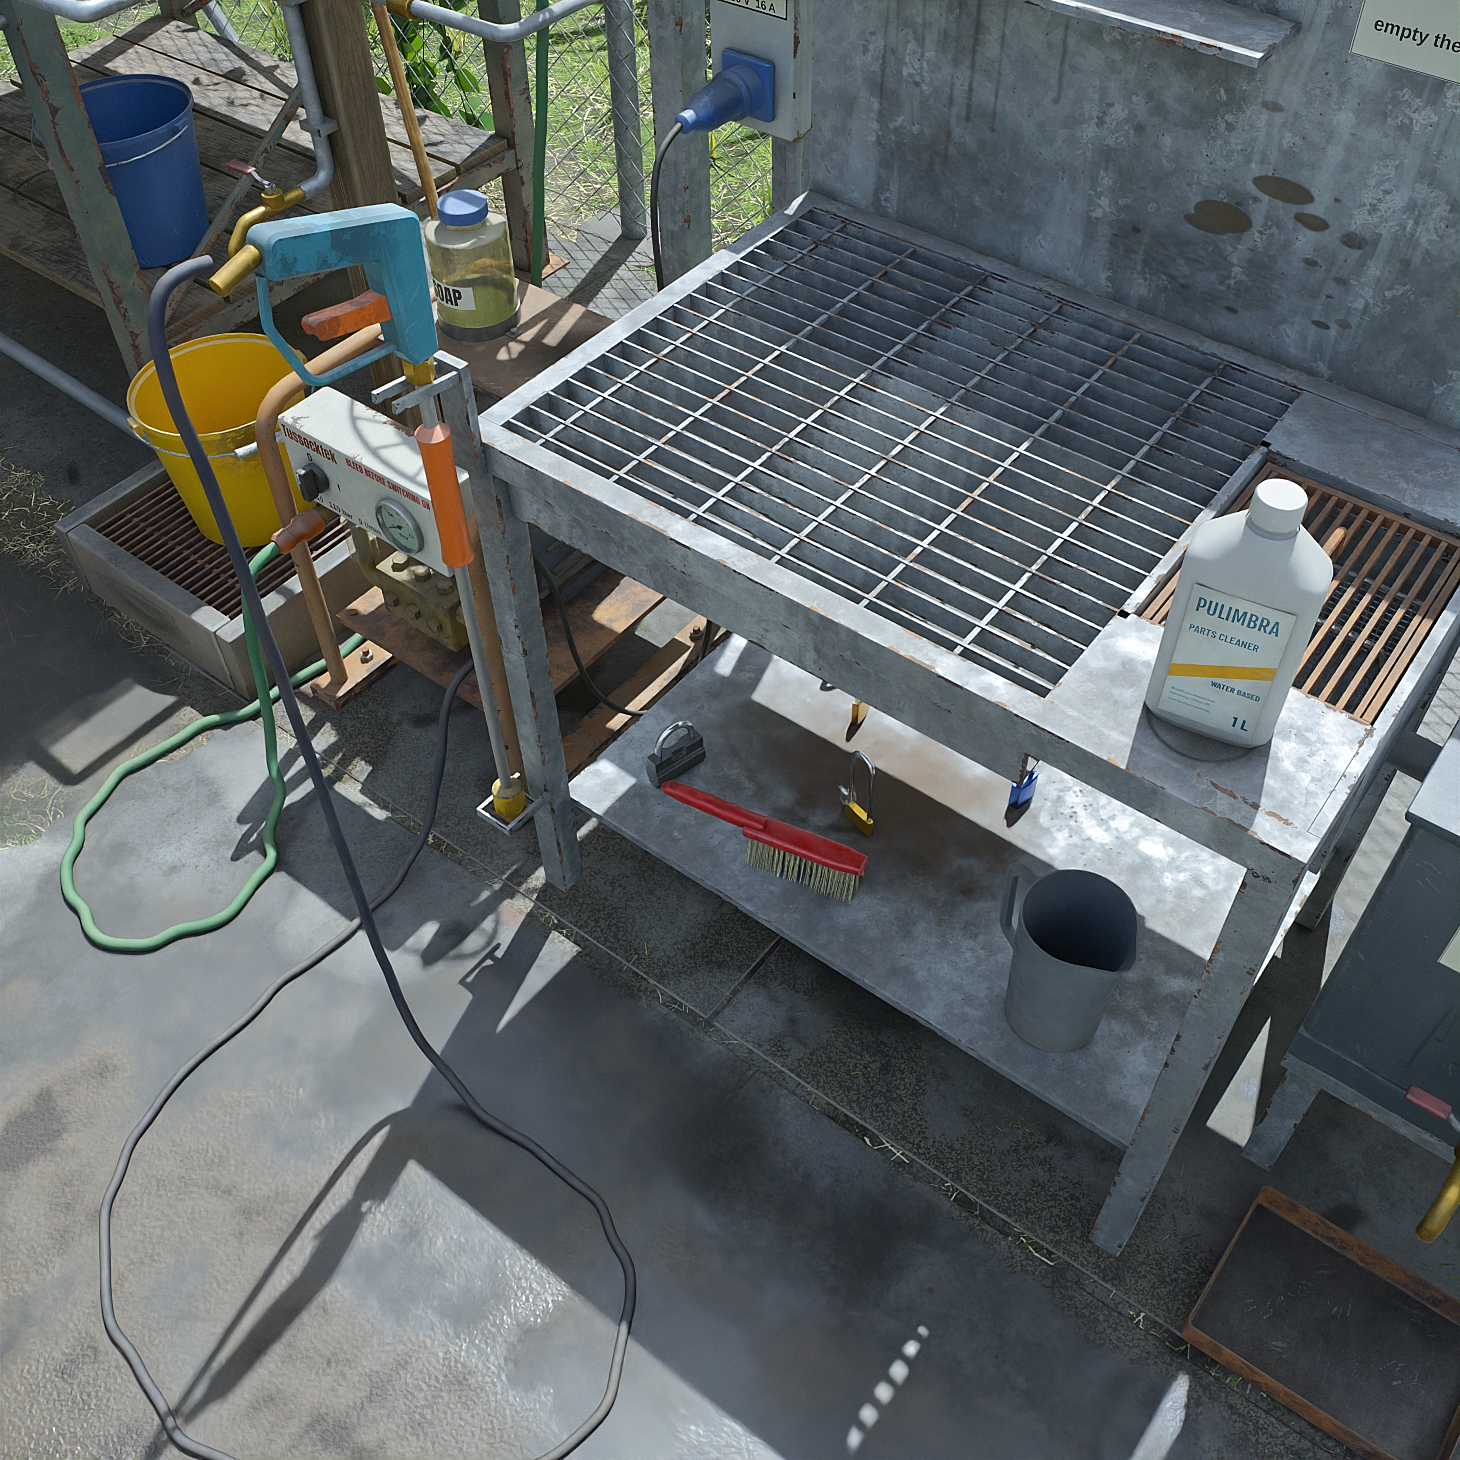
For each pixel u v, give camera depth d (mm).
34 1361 1630
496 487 1520
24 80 2110
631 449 1502
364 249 1237
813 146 1767
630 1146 1805
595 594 2252
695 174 2154
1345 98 1338
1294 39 1334
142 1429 1581
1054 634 1280
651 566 1459
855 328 1614
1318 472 1433
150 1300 1678
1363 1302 1655
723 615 1432
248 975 1978
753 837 1837
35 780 2217
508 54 2808
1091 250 1614
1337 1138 1797
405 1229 1736
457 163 2865
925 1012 1725
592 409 1521
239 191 2483
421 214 2828
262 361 2387
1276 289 1502
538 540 2104
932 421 1495
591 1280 1692
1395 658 1271
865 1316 1662
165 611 2320
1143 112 1474
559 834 1972
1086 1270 1693
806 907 1828
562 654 2166
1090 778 1207
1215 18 1326
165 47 3281
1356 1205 1738
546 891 2069
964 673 1248
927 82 1611
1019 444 1489
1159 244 1556
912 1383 1608
